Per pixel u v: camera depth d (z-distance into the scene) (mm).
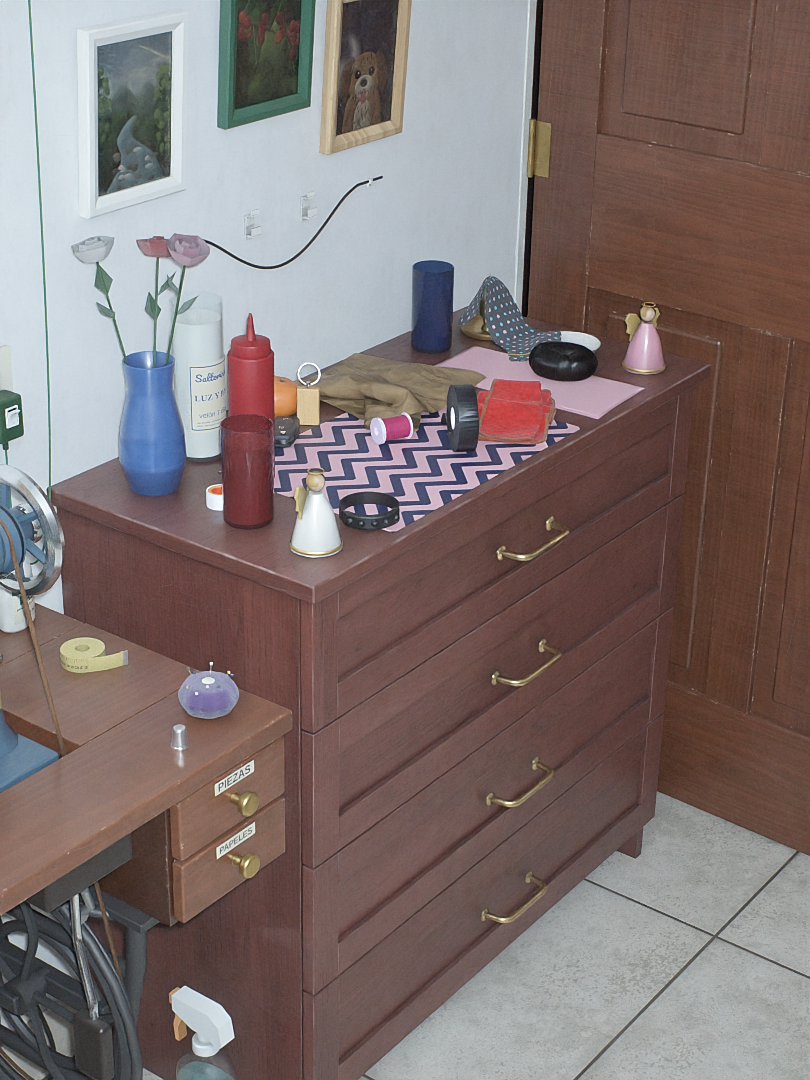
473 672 2410
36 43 2060
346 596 2109
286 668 2120
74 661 2026
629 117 2804
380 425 2361
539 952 2819
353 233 2617
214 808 1911
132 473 2213
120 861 1828
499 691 2481
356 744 2229
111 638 2101
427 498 2236
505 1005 2709
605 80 2809
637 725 2850
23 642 2089
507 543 2387
